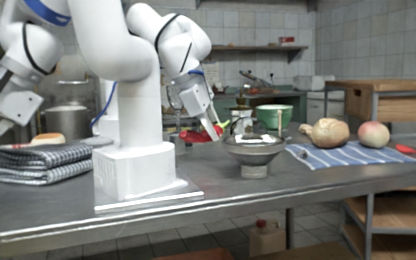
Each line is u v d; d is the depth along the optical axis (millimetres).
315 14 4212
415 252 1803
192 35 774
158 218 567
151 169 595
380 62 3333
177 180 661
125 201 569
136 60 530
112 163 573
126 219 549
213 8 3768
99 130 1127
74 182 726
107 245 2107
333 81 2311
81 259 1951
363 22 3499
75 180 741
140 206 568
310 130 1190
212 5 3765
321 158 865
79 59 3385
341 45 3828
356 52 3622
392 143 1025
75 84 3403
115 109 1136
